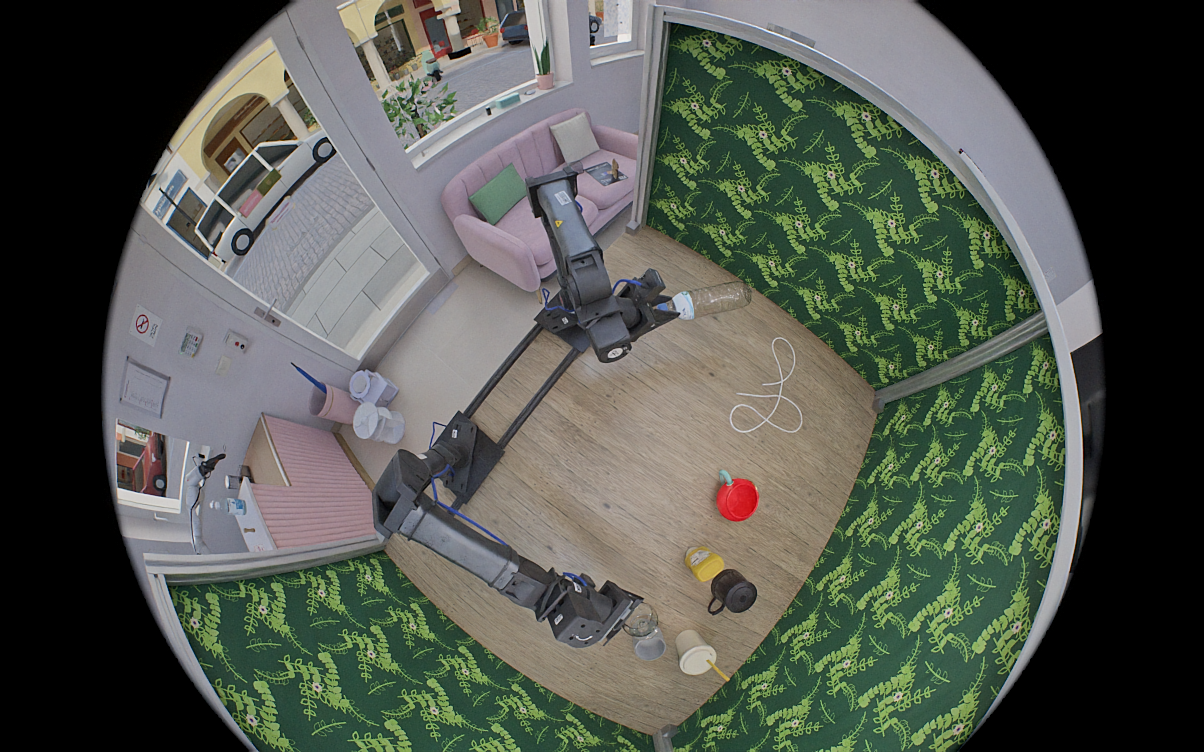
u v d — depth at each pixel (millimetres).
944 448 411
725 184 636
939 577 250
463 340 1871
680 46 334
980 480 258
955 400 422
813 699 303
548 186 429
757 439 773
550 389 818
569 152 1643
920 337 516
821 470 742
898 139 226
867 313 625
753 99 376
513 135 1498
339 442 1590
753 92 360
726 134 500
